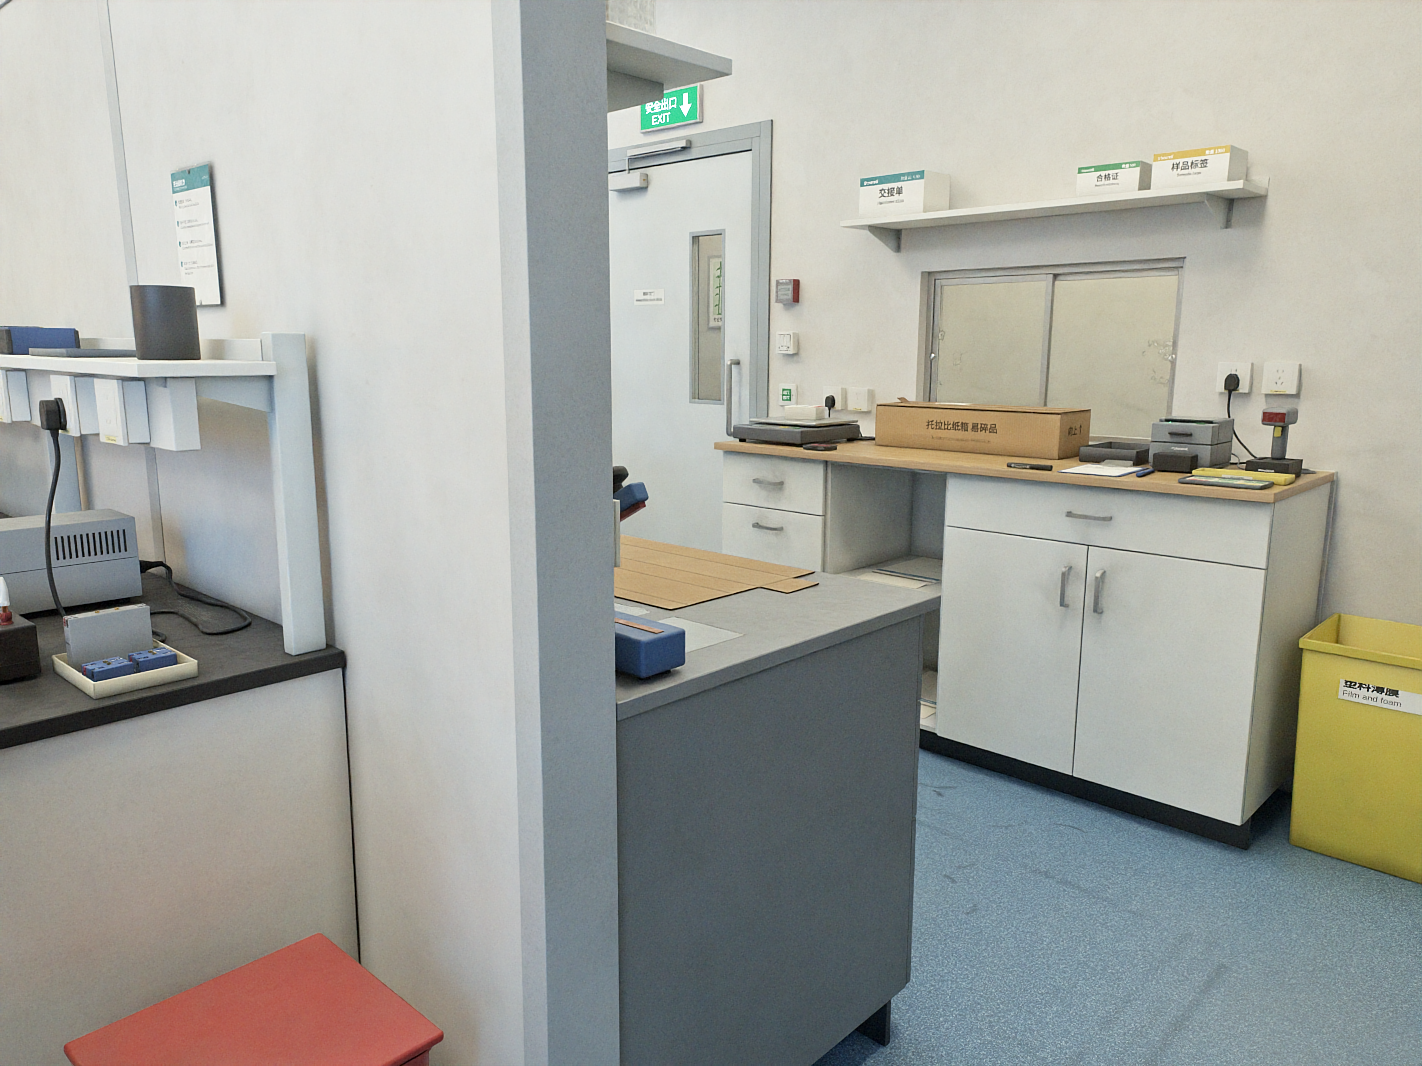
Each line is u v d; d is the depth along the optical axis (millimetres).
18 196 2289
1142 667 2748
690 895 1467
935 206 3474
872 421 3898
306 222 1439
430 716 1383
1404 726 2512
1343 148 2777
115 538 1755
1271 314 2939
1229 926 2349
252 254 1564
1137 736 2782
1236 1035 1985
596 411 1213
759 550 3622
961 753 3245
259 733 1452
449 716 1350
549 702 1216
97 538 1735
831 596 1848
